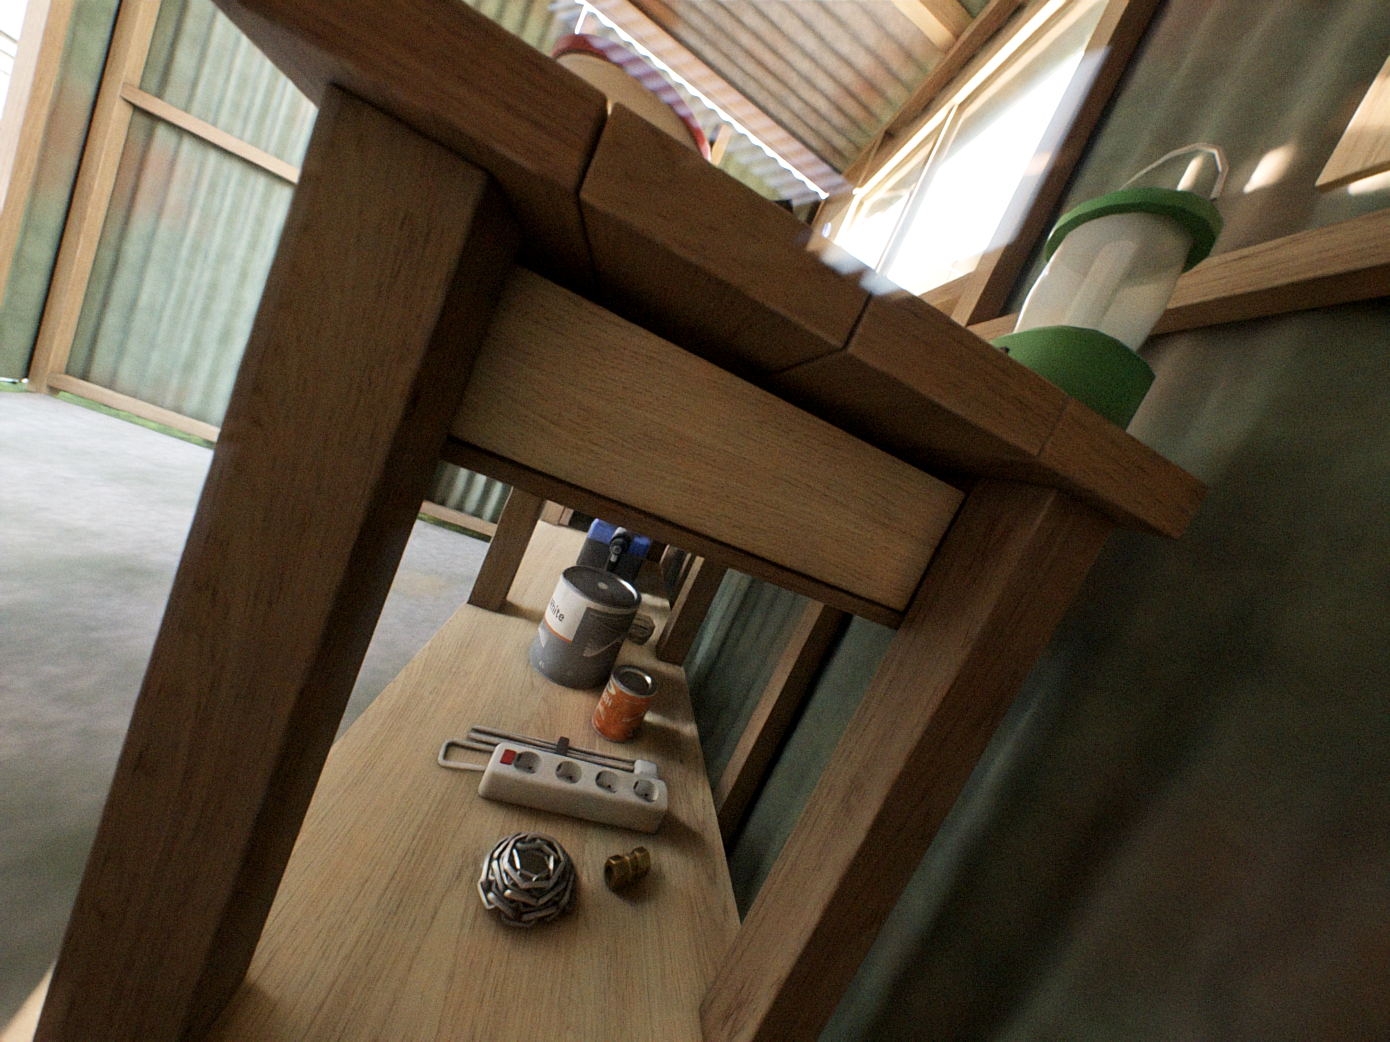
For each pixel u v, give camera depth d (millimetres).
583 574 894
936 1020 375
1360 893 221
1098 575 397
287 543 212
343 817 455
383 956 369
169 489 1235
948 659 324
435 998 359
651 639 1147
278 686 226
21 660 659
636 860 520
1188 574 333
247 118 1438
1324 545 275
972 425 250
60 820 515
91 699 649
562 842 528
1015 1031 319
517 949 412
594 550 1377
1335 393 305
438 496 1794
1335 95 363
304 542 214
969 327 619
